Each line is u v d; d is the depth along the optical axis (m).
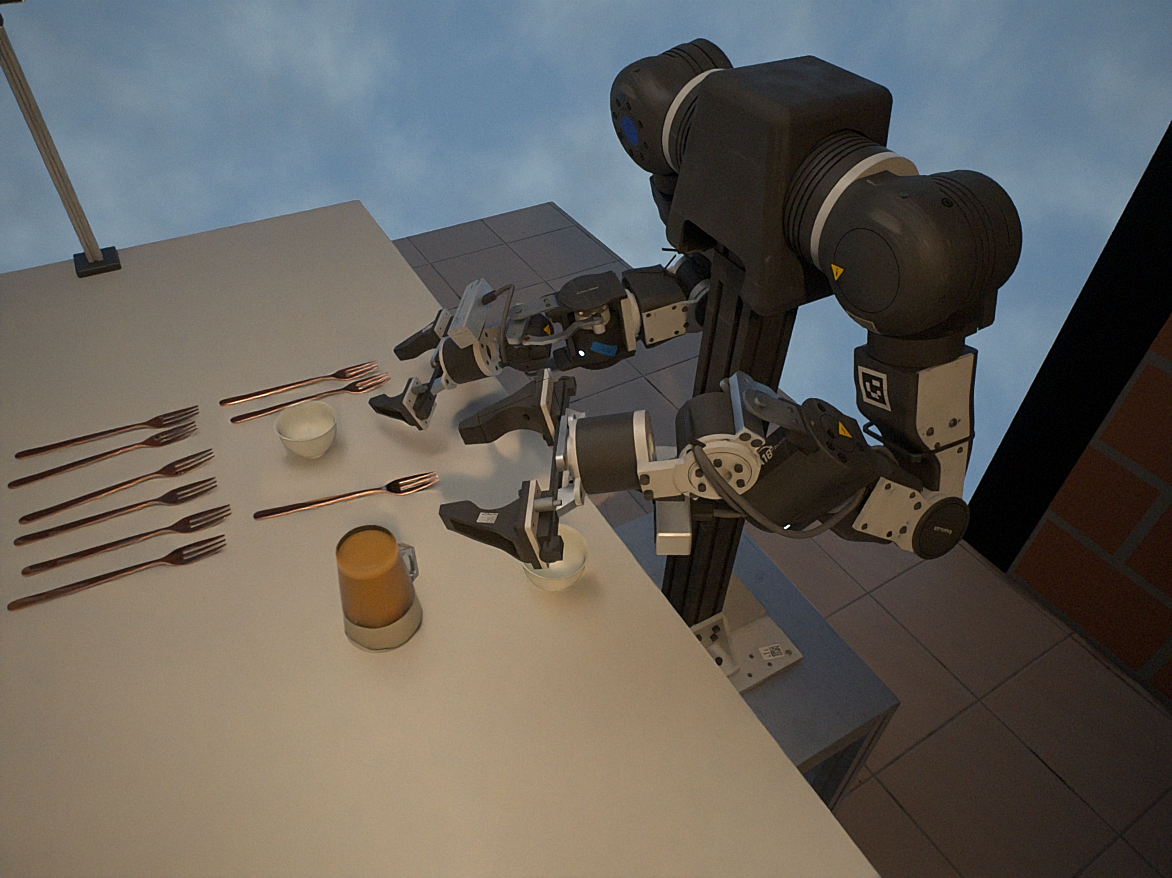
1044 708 1.567
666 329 0.879
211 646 0.729
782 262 0.617
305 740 0.665
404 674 0.713
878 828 1.386
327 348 1.074
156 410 0.970
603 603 0.776
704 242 0.739
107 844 0.600
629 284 0.880
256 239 1.289
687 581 1.001
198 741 0.661
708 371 0.805
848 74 0.615
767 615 1.140
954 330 0.559
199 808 0.621
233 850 0.599
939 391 0.574
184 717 0.677
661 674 0.720
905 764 1.474
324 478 0.892
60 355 1.046
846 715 1.038
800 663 1.094
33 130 1.064
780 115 0.558
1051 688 1.600
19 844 0.598
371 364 1.050
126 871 0.586
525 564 0.773
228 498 0.865
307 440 0.865
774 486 0.571
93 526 0.831
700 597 1.015
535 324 0.870
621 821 0.623
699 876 0.595
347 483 0.887
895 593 1.766
